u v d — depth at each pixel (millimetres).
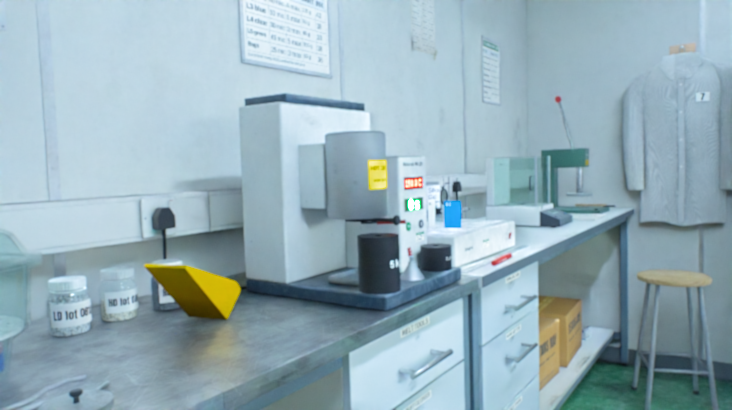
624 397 2762
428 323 1194
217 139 1453
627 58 3108
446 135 2539
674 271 2732
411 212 1316
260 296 1227
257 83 1568
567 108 3310
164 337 943
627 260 3135
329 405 993
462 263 1492
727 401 2681
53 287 957
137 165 1265
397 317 1047
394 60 2165
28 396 707
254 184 1237
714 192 2858
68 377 769
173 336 947
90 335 969
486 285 1392
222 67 1464
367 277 1083
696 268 2989
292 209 1212
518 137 3319
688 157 2894
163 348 884
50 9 1105
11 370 805
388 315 1037
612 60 3152
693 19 2917
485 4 2891
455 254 1458
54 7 1111
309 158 1207
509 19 3177
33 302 1085
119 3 1225
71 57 1140
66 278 988
